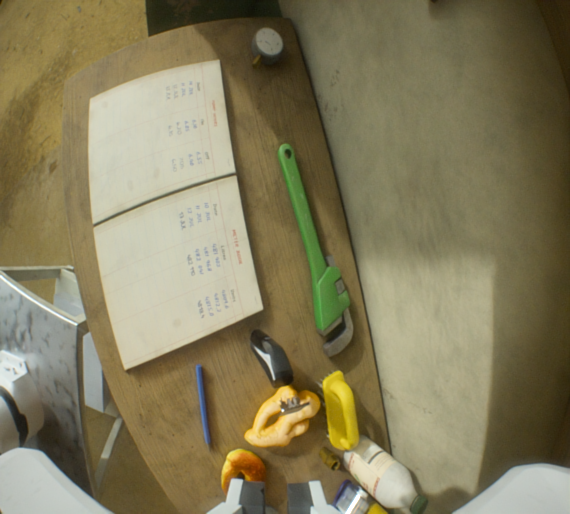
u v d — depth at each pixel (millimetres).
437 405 398
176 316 320
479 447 308
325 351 449
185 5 436
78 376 310
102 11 663
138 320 288
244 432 377
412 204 353
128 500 749
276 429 382
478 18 162
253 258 395
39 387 221
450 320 337
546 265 177
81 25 584
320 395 460
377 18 285
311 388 450
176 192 330
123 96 264
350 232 516
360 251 504
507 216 217
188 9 456
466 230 278
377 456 427
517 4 109
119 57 257
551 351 176
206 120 345
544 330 187
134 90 274
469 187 258
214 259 354
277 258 420
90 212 252
